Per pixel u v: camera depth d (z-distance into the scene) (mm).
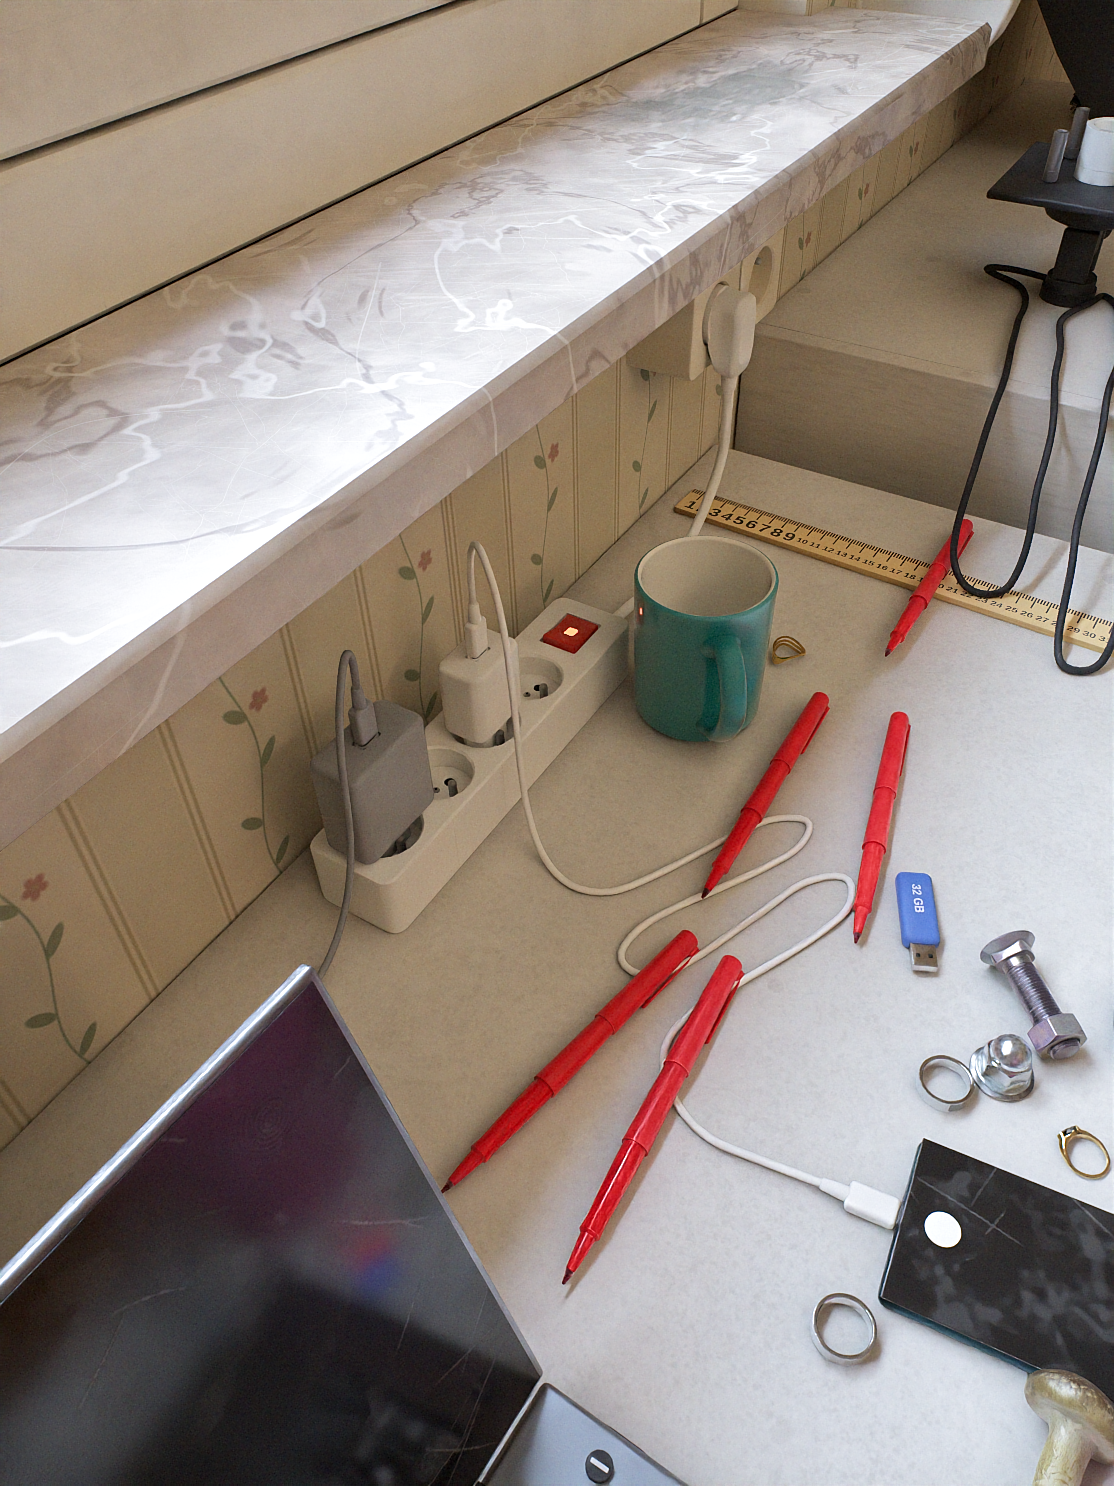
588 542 789
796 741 649
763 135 600
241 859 575
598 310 451
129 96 431
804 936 570
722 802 637
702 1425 414
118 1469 268
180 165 459
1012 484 849
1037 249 991
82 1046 522
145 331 443
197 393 404
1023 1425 412
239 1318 292
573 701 657
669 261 486
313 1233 308
